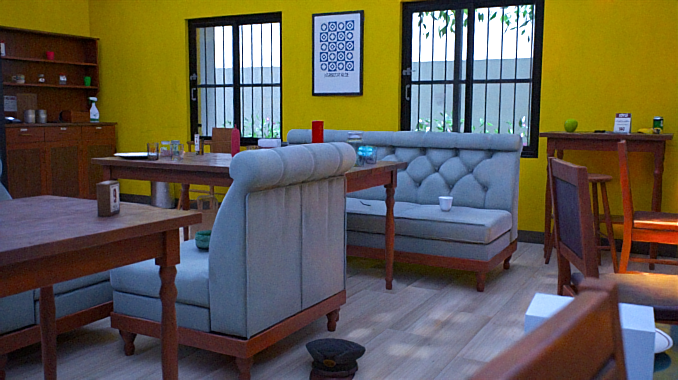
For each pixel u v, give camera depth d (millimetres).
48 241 1420
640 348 1226
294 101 6023
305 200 2694
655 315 1937
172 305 1831
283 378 2498
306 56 5913
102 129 6907
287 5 5957
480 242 3649
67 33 6968
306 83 5942
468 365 2638
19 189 6099
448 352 2778
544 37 4900
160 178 3630
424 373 2554
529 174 5054
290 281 2622
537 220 5059
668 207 4611
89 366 2606
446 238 3733
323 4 5776
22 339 2467
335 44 5735
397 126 5549
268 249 2471
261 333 2444
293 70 5995
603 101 4746
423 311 3343
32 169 6207
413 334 2998
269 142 3878
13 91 6419
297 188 2614
